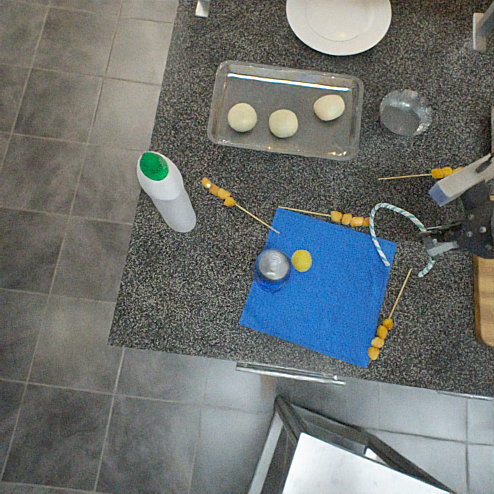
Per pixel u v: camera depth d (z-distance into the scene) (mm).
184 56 922
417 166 870
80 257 1717
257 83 908
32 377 1598
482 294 787
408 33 950
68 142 1841
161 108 889
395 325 788
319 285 802
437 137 888
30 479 1513
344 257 818
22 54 1944
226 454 1548
